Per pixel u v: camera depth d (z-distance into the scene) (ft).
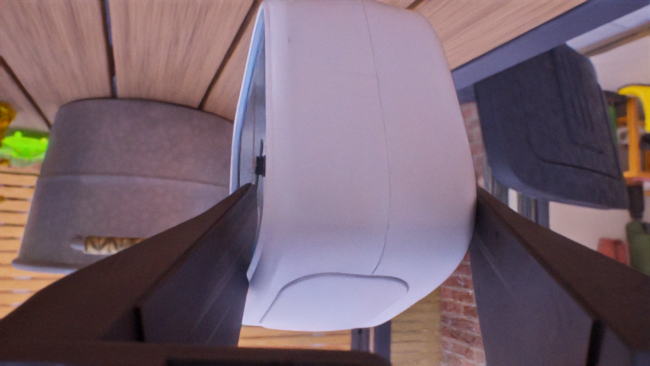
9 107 1.924
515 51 1.216
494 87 2.551
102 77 1.542
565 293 0.257
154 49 1.292
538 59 2.819
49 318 0.233
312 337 8.571
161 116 1.763
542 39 1.141
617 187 3.042
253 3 1.108
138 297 0.252
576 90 2.961
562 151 2.689
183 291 0.297
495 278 0.368
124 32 1.191
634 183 9.818
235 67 1.410
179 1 1.023
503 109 2.537
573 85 2.960
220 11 1.062
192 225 0.352
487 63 1.302
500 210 0.376
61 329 0.224
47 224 1.677
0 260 6.974
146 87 1.627
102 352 0.207
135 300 0.249
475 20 1.061
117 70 1.471
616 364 0.217
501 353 0.356
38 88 1.686
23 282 7.050
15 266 1.731
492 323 0.375
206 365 0.203
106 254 1.588
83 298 0.252
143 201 1.658
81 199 1.647
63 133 1.791
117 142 1.698
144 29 1.169
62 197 1.678
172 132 1.768
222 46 1.255
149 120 1.741
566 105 2.831
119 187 1.651
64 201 1.668
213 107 1.851
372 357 0.203
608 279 0.265
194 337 0.316
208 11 1.064
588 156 2.846
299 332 8.495
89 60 1.395
